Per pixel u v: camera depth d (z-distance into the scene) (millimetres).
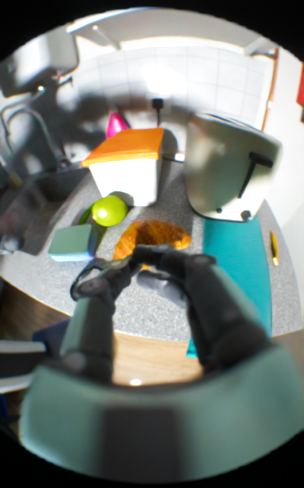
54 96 238
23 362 357
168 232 210
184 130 382
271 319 151
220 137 132
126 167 217
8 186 626
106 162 204
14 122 273
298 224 499
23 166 536
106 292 93
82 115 342
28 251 256
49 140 372
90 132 415
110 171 225
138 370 746
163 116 347
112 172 227
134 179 240
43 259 245
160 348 837
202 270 77
